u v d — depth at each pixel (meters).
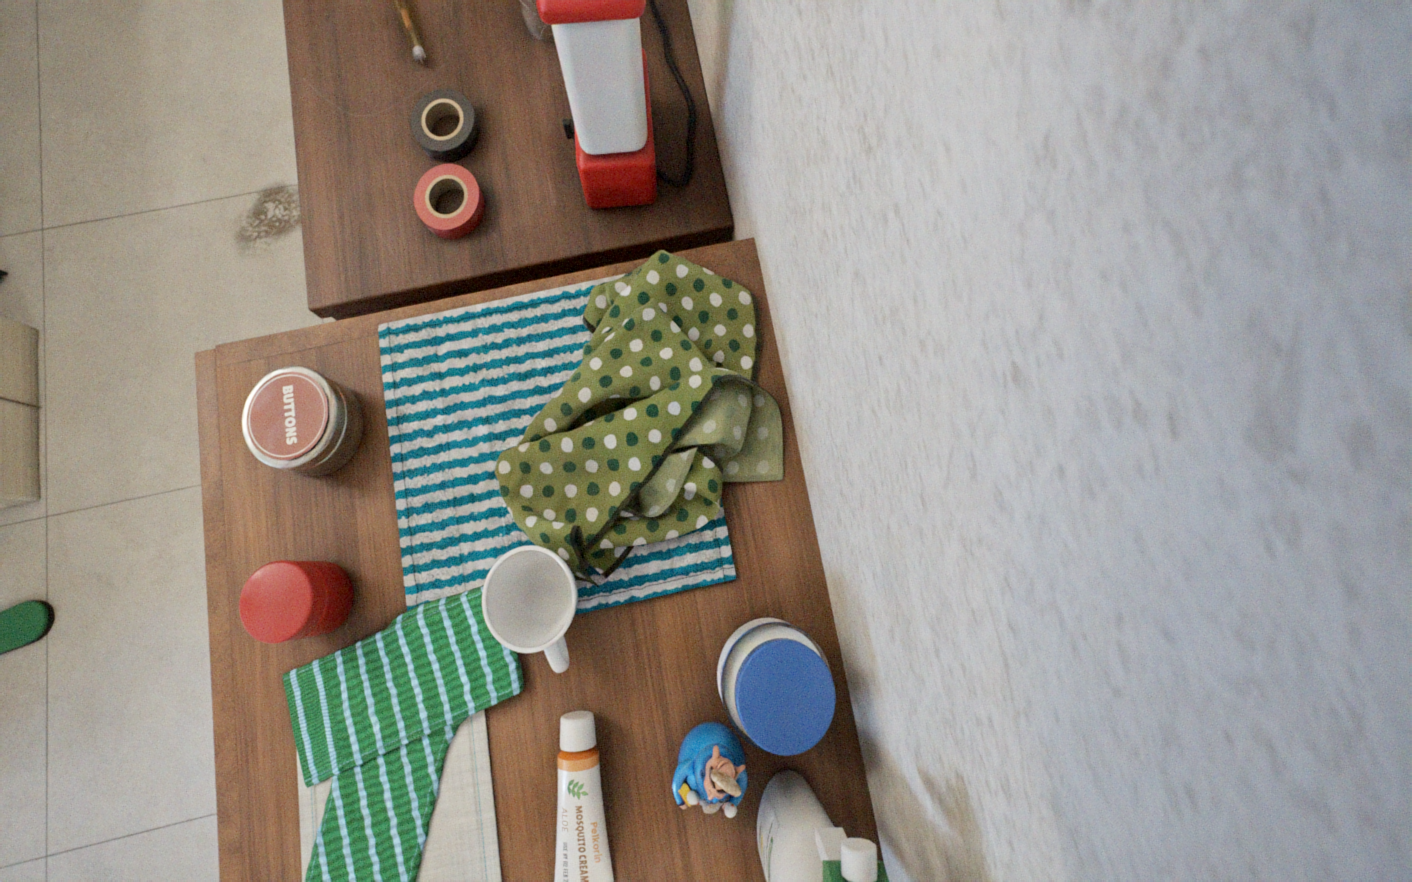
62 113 1.555
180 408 1.437
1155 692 0.162
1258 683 0.132
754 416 0.533
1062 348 0.175
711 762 0.421
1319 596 0.116
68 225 1.506
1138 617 0.163
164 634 1.354
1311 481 0.114
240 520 0.513
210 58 1.587
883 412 0.322
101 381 1.444
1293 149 0.108
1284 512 0.120
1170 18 0.126
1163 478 0.147
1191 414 0.137
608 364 0.498
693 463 0.506
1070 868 0.217
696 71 0.679
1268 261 0.115
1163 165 0.133
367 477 0.521
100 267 1.490
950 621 0.282
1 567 1.372
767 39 0.412
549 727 0.491
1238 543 0.131
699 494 0.514
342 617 0.492
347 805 0.472
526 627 0.482
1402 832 0.110
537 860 0.475
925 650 0.319
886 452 0.327
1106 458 0.165
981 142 0.196
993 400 0.216
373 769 0.477
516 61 0.678
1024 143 0.176
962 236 0.217
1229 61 0.116
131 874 1.276
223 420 0.527
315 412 0.481
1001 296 0.200
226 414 0.528
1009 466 0.212
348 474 0.521
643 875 0.474
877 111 0.267
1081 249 0.161
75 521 1.391
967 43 0.194
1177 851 0.164
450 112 0.662
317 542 0.511
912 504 0.304
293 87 0.668
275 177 1.536
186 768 1.310
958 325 0.231
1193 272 0.130
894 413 0.307
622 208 0.651
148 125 1.554
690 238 0.657
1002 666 0.241
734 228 0.654
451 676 0.485
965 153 0.206
